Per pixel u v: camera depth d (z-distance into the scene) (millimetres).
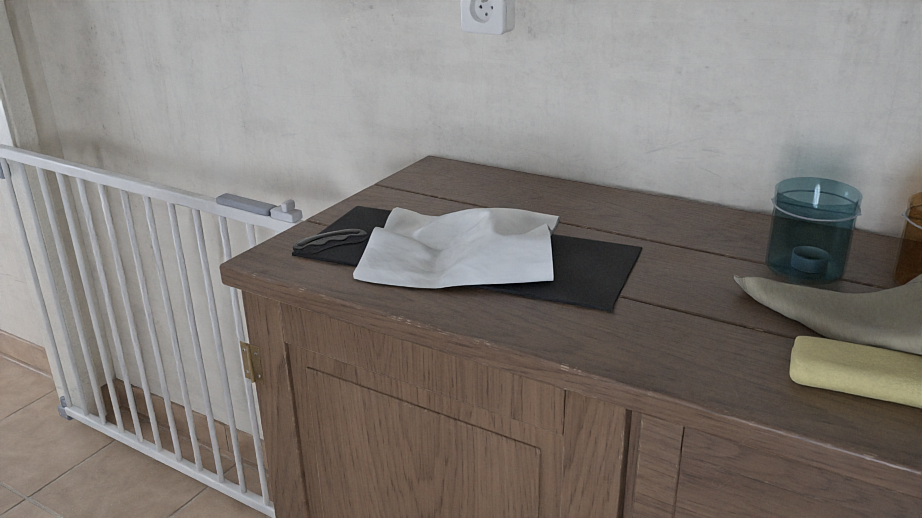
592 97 1156
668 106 1104
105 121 1764
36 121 1822
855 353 726
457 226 1000
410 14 1261
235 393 1899
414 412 916
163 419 2098
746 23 1012
